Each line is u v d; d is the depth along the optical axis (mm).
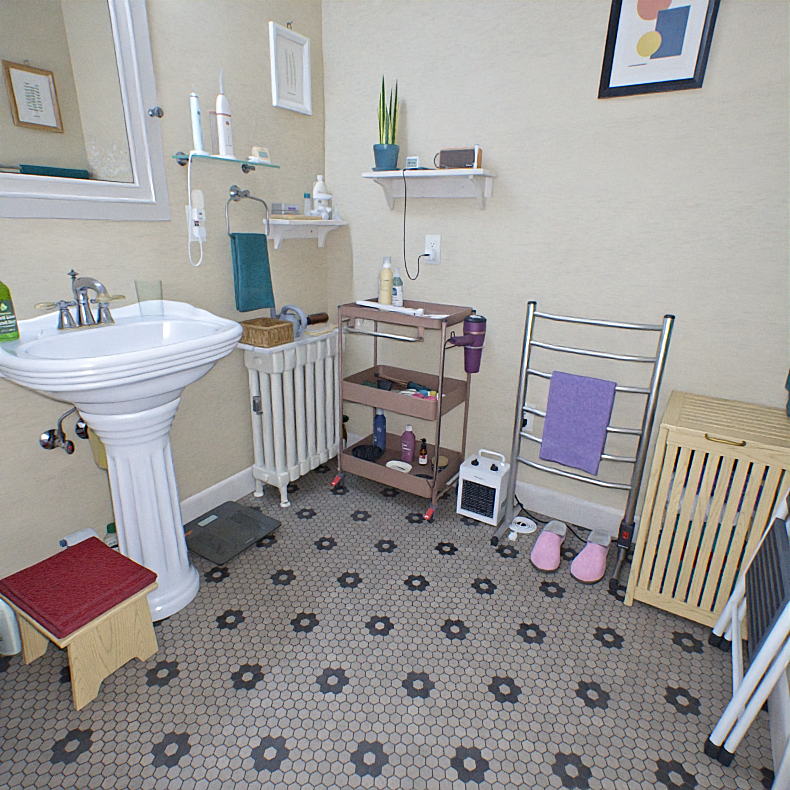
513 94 1749
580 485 1984
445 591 1641
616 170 1645
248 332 1873
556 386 1695
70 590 1269
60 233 1398
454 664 1376
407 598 1607
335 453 2332
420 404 1886
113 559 1378
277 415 1971
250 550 1820
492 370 2054
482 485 1980
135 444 1352
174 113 1606
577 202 1729
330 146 2184
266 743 1163
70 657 1192
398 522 2006
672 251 1622
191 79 1634
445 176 1854
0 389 1348
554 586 1678
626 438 1846
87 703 1248
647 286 1683
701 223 1564
